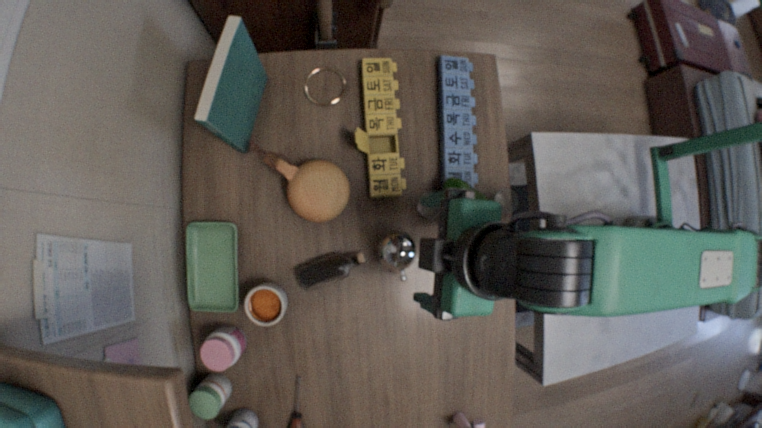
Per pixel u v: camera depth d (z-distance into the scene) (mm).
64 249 261
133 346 366
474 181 575
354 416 568
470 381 592
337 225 575
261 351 555
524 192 1128
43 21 203
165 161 498
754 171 967
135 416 144
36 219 225
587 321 778
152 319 428
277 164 512
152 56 435
